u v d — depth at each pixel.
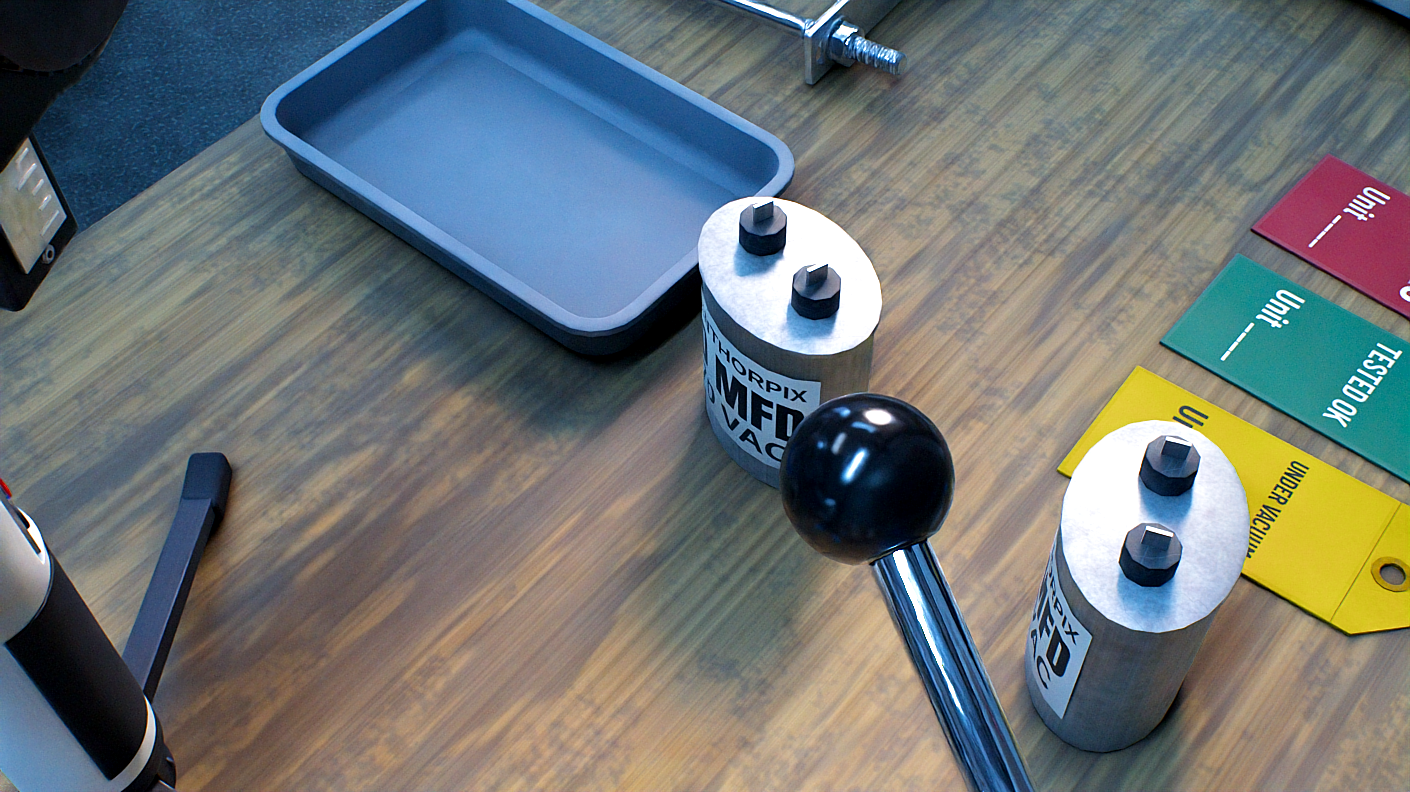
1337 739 0.488
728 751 0.486
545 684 0.500
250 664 0.505
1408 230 0.622
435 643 0.510
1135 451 0.456
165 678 0.502
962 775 0.269
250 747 0.487
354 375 0.579
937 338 0.590
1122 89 0.677
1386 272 0.608
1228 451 0.554
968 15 0.708
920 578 0.273
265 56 2.068
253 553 0.531
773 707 0.495
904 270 0.611
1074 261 0.614
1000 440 0.560
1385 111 0.668
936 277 0.609
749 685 0.500
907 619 0.273
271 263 0.614
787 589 0.522
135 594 0.521
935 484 0.272
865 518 0.269
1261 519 0.537
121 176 1.928
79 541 0.534
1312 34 0.699
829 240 0.509
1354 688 0.499
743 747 0.487
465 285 0.607
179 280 0.609
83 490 0.547
